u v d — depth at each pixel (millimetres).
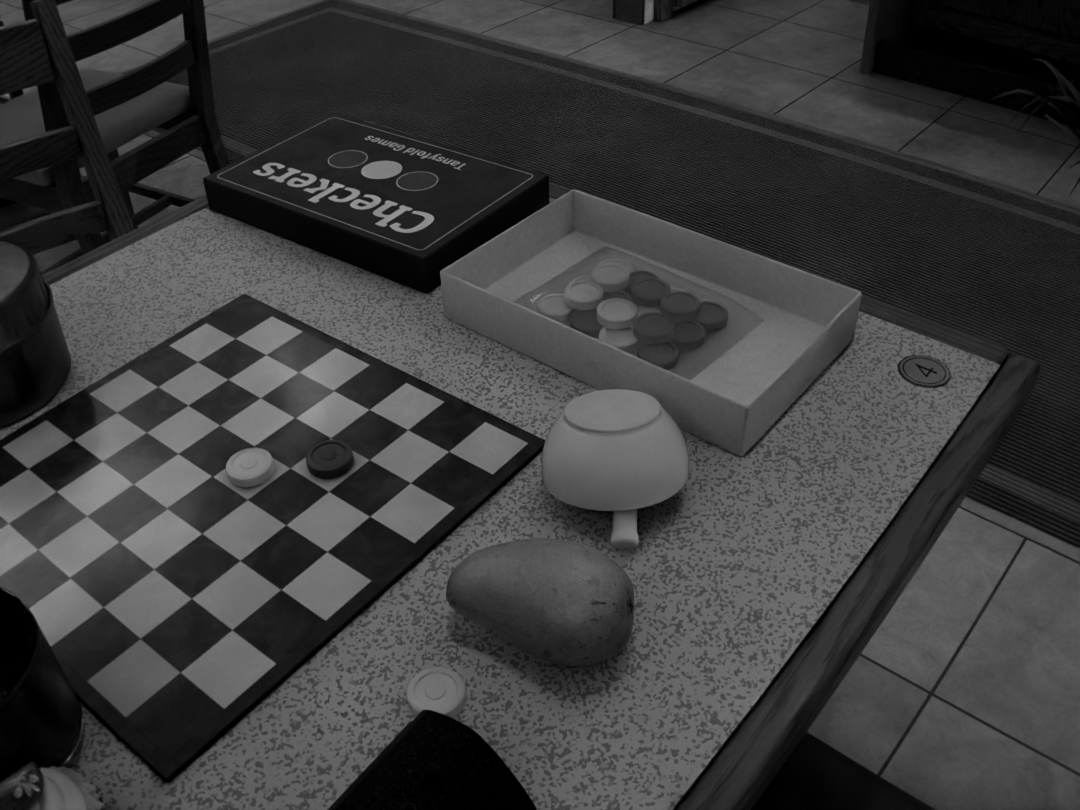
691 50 3415
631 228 917
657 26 3617
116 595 624
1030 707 1370
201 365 813
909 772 1304
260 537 661
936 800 1268
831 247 2367
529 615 552
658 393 736
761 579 626
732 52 3392
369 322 863
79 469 718
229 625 603
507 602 561
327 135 1081
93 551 654
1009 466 1760
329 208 950
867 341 818
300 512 678
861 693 1407
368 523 668
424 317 866
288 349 826
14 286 740
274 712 560
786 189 2601
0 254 780
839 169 2684
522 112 3037
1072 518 1652
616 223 926
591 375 775
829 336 765
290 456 723
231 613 611
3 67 1260
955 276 2254
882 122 2919
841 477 694
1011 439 1816
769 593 617
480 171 999
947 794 1274
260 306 878
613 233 935
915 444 718
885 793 784
